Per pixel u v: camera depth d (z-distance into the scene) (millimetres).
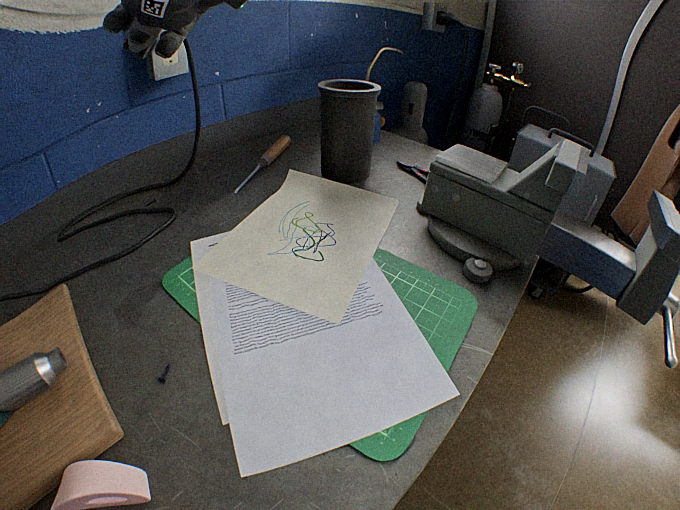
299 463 225
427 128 1467
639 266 296
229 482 206
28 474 155
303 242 433
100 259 387
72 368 236
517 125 1582
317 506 199
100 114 426
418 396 273
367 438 243
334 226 466
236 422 245
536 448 927
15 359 222
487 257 404
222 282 367
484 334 334
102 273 366
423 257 429
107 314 317
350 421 253
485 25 1424
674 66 828
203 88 572
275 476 215
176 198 516
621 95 1063
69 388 218
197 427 238
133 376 265
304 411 258
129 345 291
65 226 442
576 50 1116
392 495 208
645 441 844
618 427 920
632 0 817
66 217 448
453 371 298
